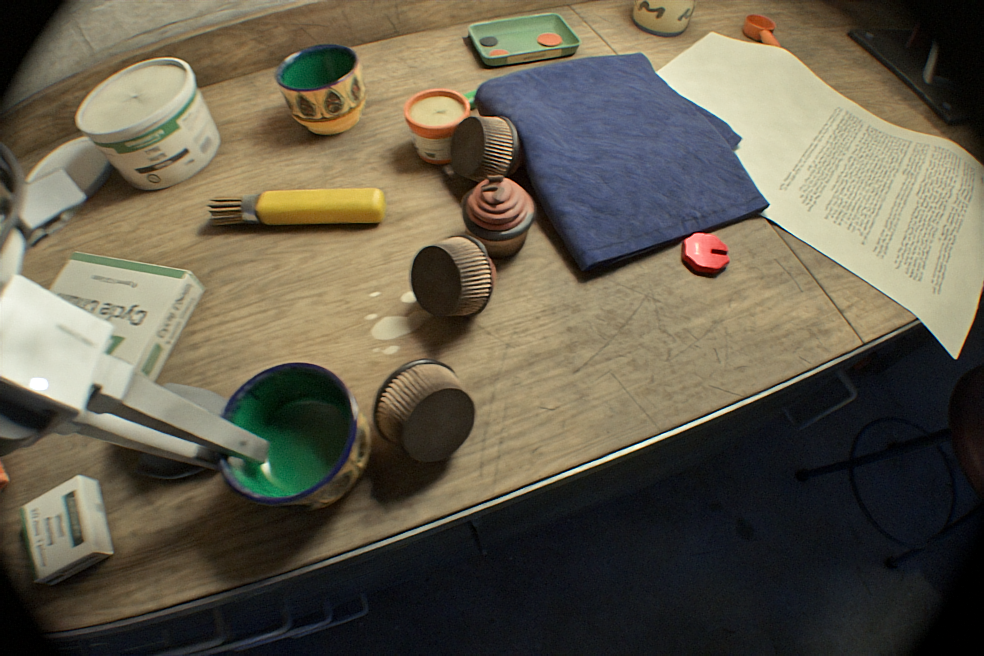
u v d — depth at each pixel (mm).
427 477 324
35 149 524
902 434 1221
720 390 351
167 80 441
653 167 427
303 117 472
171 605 283
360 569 527
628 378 358
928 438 829
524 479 322
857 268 405
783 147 487
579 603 1053
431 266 345
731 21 627
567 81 483
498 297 396
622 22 618
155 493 318
